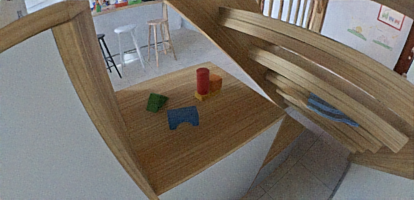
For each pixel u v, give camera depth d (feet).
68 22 0.285
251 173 2.189
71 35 0.307
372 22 4.375
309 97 2.755
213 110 1.631
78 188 0.556
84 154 0.507
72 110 0.406
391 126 1.196
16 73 0.239
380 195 1.140
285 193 3.254
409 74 2.136
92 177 0.582
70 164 0.481
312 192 3.205
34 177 0.382
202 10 1.819
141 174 0.784
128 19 6.985
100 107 0.468
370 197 1.334
